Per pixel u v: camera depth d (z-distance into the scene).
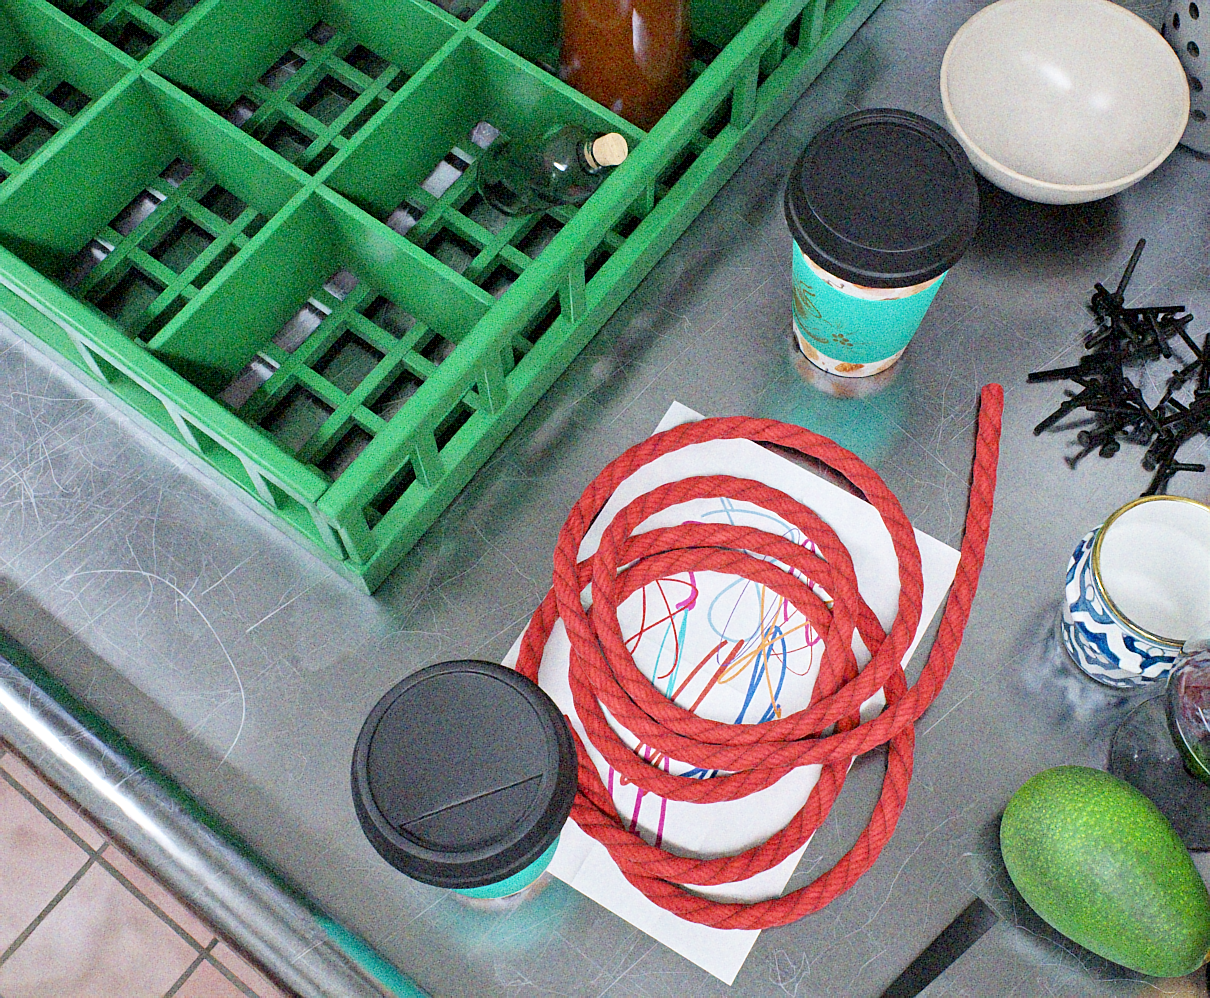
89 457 0.790
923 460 0.783
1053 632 0.744
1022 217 0.842
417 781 0.585
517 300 0.709
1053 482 0.776
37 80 0.869
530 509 0.775
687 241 0.839
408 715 0.595
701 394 0.800
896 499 0.763
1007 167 0.784
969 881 0.696
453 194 0.832
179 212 0.838
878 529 0.767
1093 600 0.673
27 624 0.753
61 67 0.852
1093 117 0.851
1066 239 0.836
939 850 0.701
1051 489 0.775
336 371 0.809
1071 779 0.656
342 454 0.789
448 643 0.746
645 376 0.805
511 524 0.771
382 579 0.756
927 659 0.739
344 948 0.618
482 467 0.785
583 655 0.719
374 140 0.771
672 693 0.734
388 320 0.821
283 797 0.716
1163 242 0.834
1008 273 0.828
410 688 0.599
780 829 0.706
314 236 0.775
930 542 0.764
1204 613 0.716
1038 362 0.805
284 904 0.625
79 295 0.810
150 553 0.768
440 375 0.693
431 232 0.830
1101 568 0.740
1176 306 0.790
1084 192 0.781
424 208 0.835
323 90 0.885
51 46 0.836
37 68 0.895
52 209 0.784
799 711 0.708
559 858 0.702
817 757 0.697
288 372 0.789
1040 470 0.779
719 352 0.810
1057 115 0.858
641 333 0.816
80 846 1.565
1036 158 0.851
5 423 0.799
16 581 0.763
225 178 0.820
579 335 0.794
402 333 0.818
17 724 0.657
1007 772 0.716
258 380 0.807
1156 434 0.787
